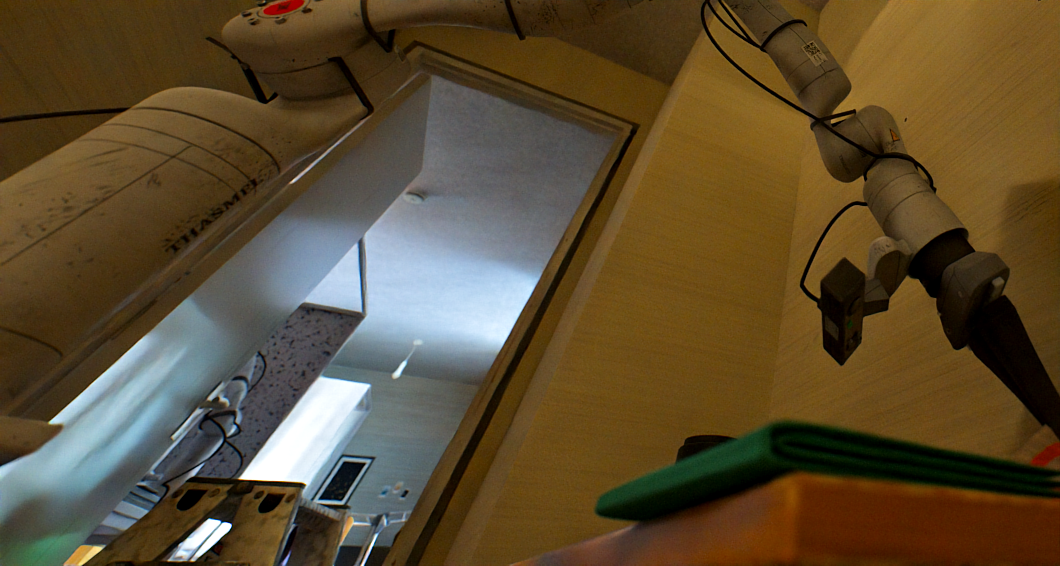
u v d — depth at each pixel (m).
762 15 0.618
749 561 0.142
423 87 1.820
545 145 2.679
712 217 1.138
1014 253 0.592
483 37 1.967
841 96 0.570
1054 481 0.223
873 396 0.698
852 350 0.424
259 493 0.996
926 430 0.588
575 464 0.730
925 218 0.441
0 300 0.251
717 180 1.215
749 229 1.176
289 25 0.393
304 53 0.397
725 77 1.478
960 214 0.710
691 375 0.898
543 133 2.610
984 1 0.924
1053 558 0.172
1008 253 0.600
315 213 1.541
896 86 1.094
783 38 0.578
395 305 4.105
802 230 1.193
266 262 1.419
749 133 1.383
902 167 0.497
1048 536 0.176
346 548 4.338
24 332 0.256
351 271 3.679
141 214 0.299
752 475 0.161
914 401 0.625
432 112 2.492
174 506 0.947
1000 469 0.216
